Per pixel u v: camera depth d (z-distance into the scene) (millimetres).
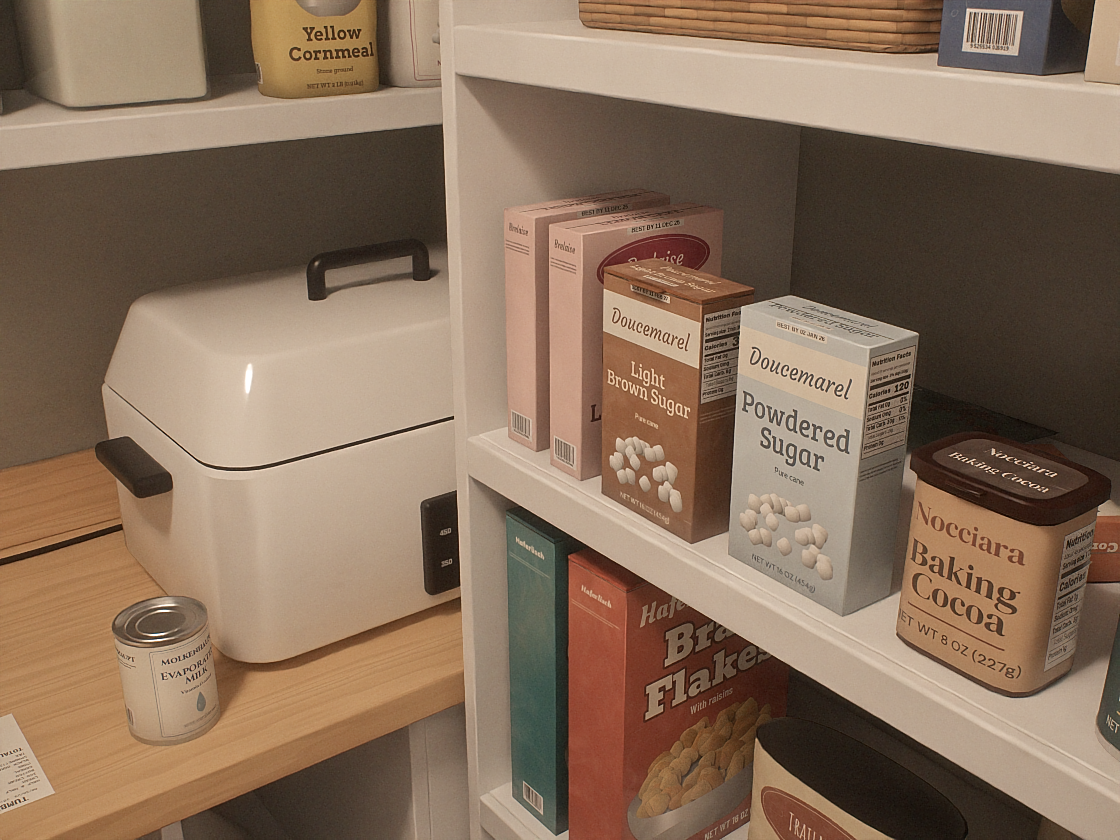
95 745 1007
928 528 661
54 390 1328
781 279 1164
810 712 1242
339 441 1068
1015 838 1066
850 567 713
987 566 634
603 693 943
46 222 1271
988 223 988
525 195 952
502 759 1127
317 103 1119
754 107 654
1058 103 515
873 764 826
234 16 1327
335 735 1046
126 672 989
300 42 1110
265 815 1545
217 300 1194
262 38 1118
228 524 1041
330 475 1068
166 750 1001
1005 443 678
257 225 1416
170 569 1174
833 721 1228
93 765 983
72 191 1278
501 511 1035
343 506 1086
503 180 935
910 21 637
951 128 559
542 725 1043
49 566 1297
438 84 1212
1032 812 1088
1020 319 984
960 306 1028
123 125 1018
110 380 1210
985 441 680
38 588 1252
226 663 1122
